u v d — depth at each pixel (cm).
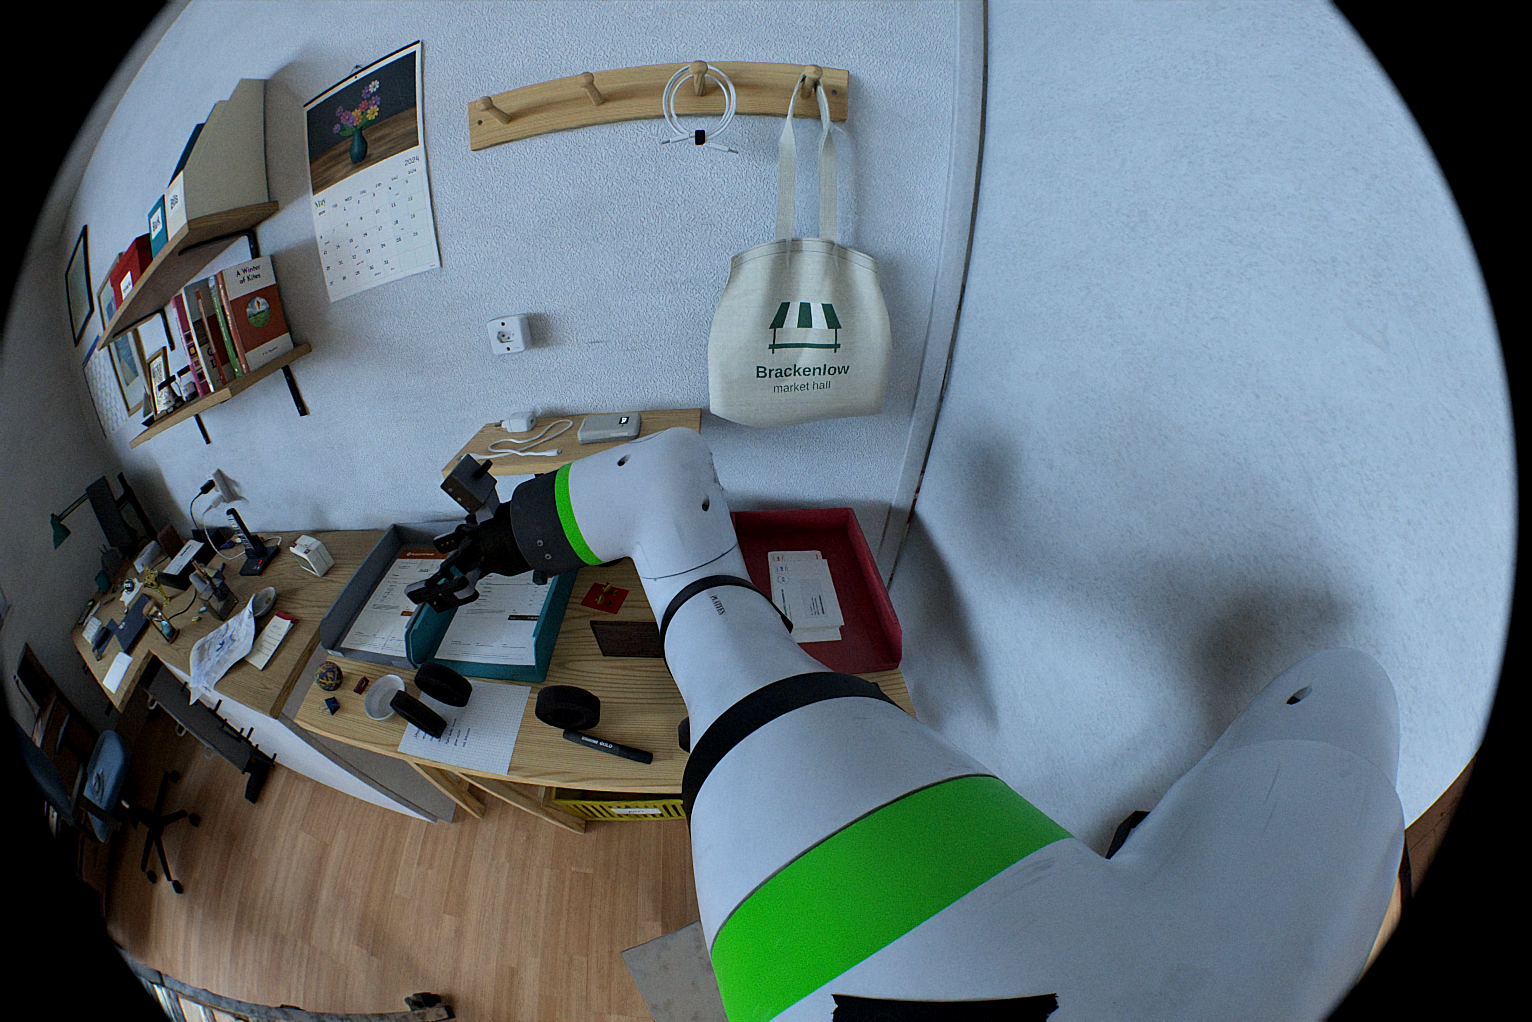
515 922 67.3
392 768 70.4
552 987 54.9
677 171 50.1
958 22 33.2
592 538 34.5
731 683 19.4
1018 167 41.2
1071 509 43.4
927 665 83.9
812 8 34.5
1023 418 52.0
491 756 46.8
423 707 44.1
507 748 48.1
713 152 48.8
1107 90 21.6
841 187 52.7
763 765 12.4
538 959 60.4
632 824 95.2
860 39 37.6
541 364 66.4
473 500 33.4
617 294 60.9
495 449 62.7
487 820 89.3
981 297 58.0
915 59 39.1
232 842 45.3
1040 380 47.4
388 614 64.3
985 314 57.8
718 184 51.9
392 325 57.3
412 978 44.2
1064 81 26.6
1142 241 26.3
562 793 87.1
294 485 73.6
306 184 36.2
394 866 69.5
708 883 10.0
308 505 77.9
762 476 84.2
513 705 53.8
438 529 80.2
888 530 93.7
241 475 68.5
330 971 32.7
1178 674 25.9
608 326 63.9
